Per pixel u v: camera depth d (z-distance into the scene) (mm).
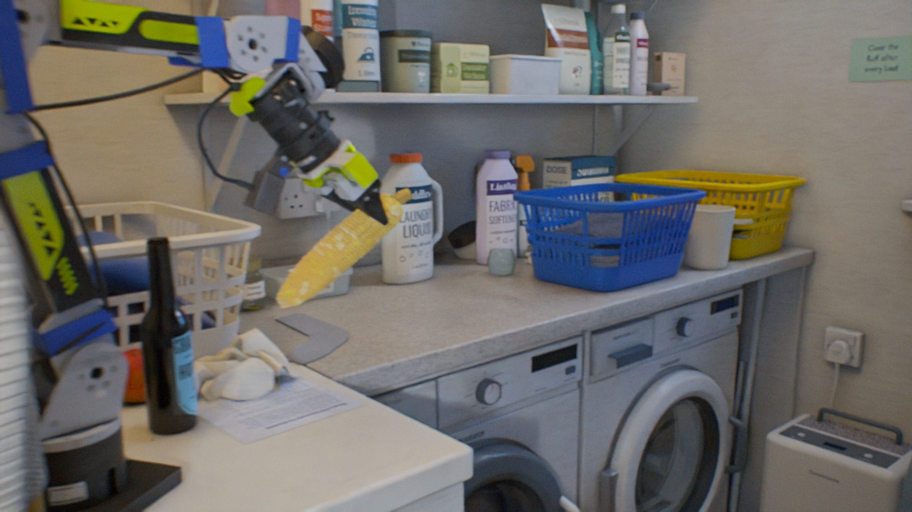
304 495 741
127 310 1060
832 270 1985
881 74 1835
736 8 2089
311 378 1067
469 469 845
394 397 1222
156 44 692
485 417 1381
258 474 785
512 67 1689
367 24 1449
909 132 1806
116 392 707
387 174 1617
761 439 2180
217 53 732
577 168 2000
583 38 1933
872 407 1954
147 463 777
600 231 1627
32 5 616
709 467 1882
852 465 1735
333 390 1018
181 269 1352
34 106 622
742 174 2110
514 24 2066
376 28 1472
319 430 892
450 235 1946
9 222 677
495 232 1820
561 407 1513
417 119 1898
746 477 2232
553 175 2035
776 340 2106
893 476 1675
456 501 865
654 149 2347
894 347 1895
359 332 1287
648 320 1659
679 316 1736
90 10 647
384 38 1534
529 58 1715
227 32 742
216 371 1019
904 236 1844
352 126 1778
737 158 2145
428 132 1926
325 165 828
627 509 1637
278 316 1391
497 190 1802
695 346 1814
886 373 1917
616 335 1589
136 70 1449
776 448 1868
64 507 679
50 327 663
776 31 2014
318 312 1417
